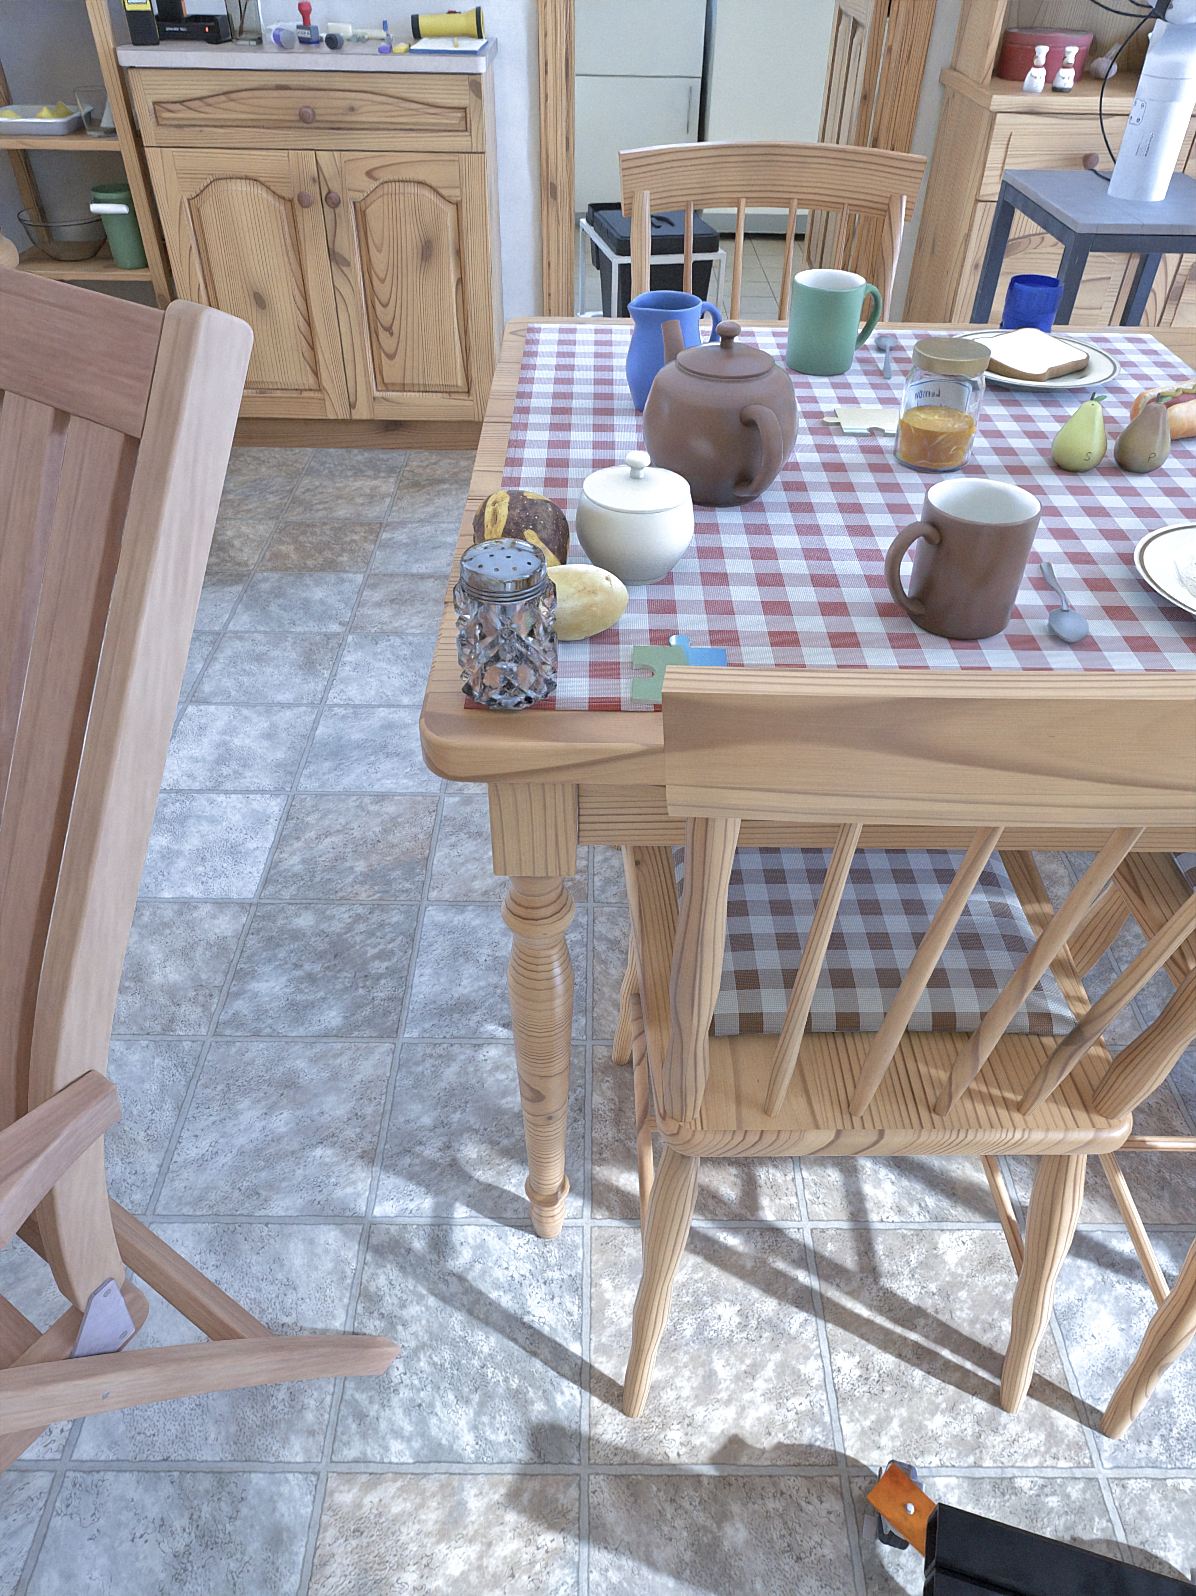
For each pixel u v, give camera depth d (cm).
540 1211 118.5
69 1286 69.7
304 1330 114.7
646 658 77.2
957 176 252.5
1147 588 87.0
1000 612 79.0
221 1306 94.5
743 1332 115.2
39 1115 60.1
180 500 53.6
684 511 82.5
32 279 56.2
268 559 244.3
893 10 258.2
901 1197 127.4
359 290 263.3
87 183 278.2
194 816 177.1
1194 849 83.4
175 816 177.0
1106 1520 102.4
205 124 241.5
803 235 480.1
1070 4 250.8
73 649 57.2
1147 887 103.5
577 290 409.6
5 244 188.7
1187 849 83.4
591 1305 117.2
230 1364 84.5
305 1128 133.2
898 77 261.5
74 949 59.0
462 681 75.6
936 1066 87.4
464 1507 102.4
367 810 178.9
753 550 90.9
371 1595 97.1
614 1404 109.6
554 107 265.6
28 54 260.2
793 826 81.9
